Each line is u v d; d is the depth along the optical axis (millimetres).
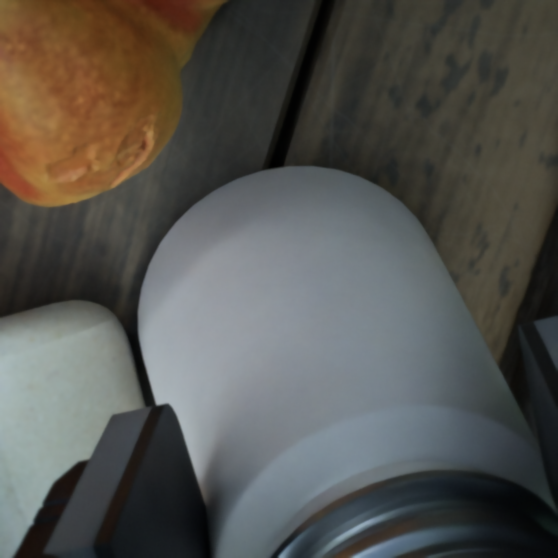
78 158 159
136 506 109
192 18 173
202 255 178
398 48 196
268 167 202
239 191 189
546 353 115
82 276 203
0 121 154
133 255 203
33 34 146
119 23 157
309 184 187
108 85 153
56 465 194
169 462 126
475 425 129
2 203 195
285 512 127
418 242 182
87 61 151
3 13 145
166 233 202
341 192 186
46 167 159
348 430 127
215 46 191
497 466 129
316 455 126
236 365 148
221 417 143
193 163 198
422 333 145
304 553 119
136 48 158
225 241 177
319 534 118
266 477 128
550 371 110
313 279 157
